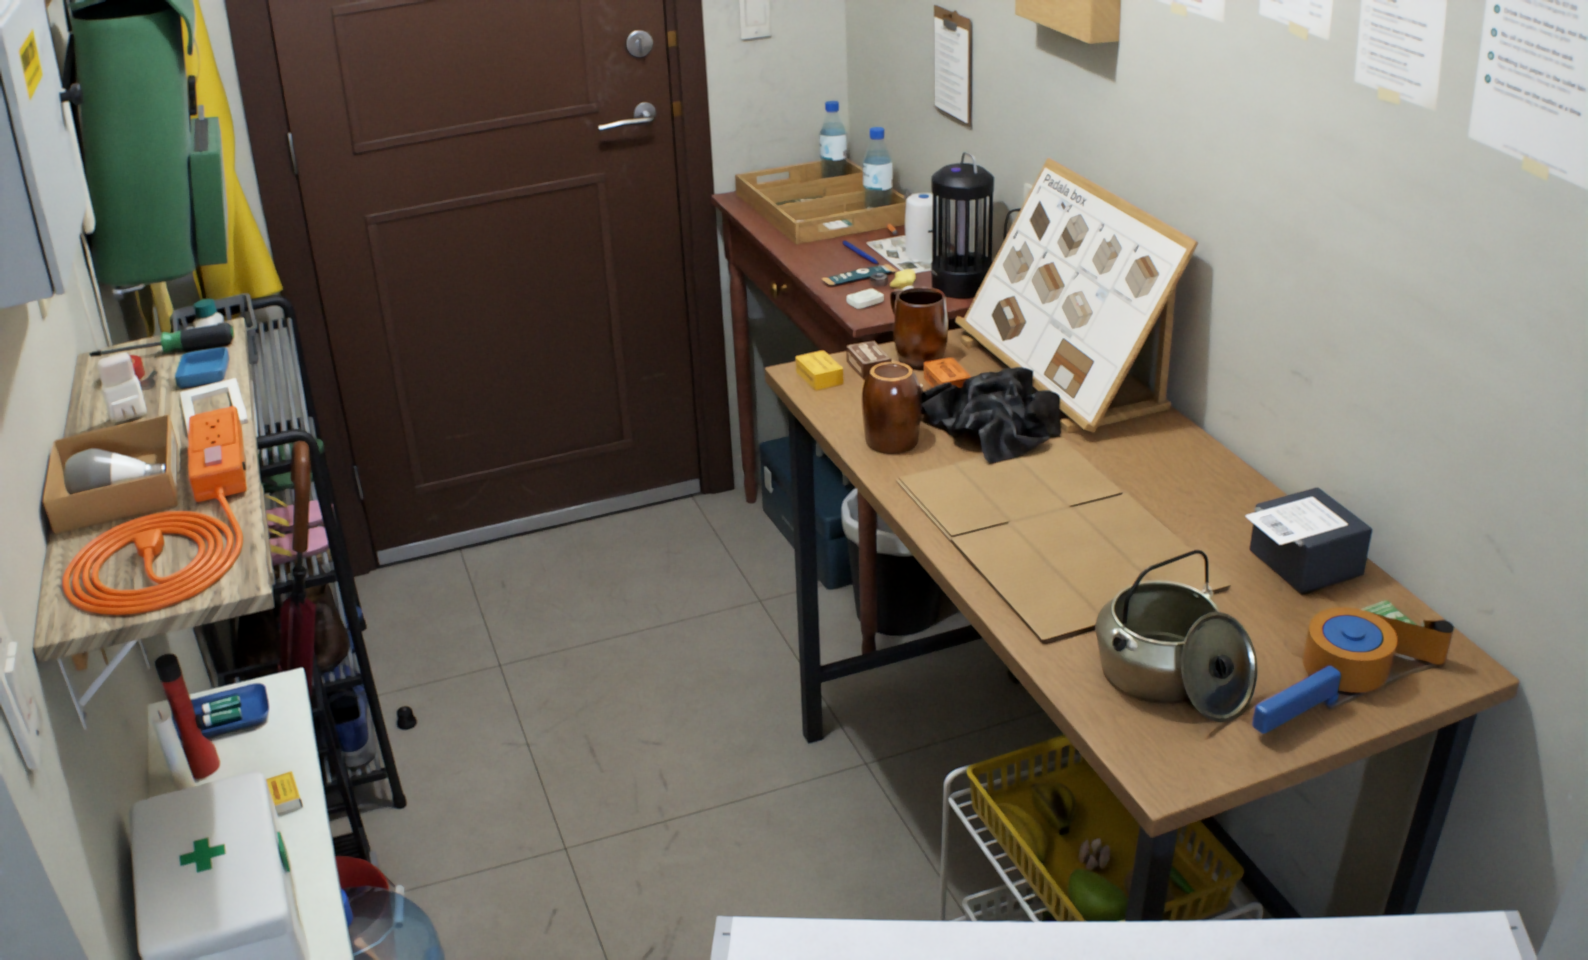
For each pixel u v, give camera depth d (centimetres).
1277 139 188.2
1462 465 168.4
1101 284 223.3
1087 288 225.9
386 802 273.0
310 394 291.2
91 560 133.7
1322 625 167.3
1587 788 157.2
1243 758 156.2
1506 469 161.2
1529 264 150.3
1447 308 164.9
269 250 297.4
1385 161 169.0
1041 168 252.0
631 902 248.9
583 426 345.5
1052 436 220.7
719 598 327.6
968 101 269.8
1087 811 211.7
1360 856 204.7
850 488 329.3
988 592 186.2
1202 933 132.4
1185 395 225.3
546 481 349.2
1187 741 159.3
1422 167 163.0
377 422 325.8
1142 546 192.2
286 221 294.6
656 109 313.6
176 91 194.5
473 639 318.0
